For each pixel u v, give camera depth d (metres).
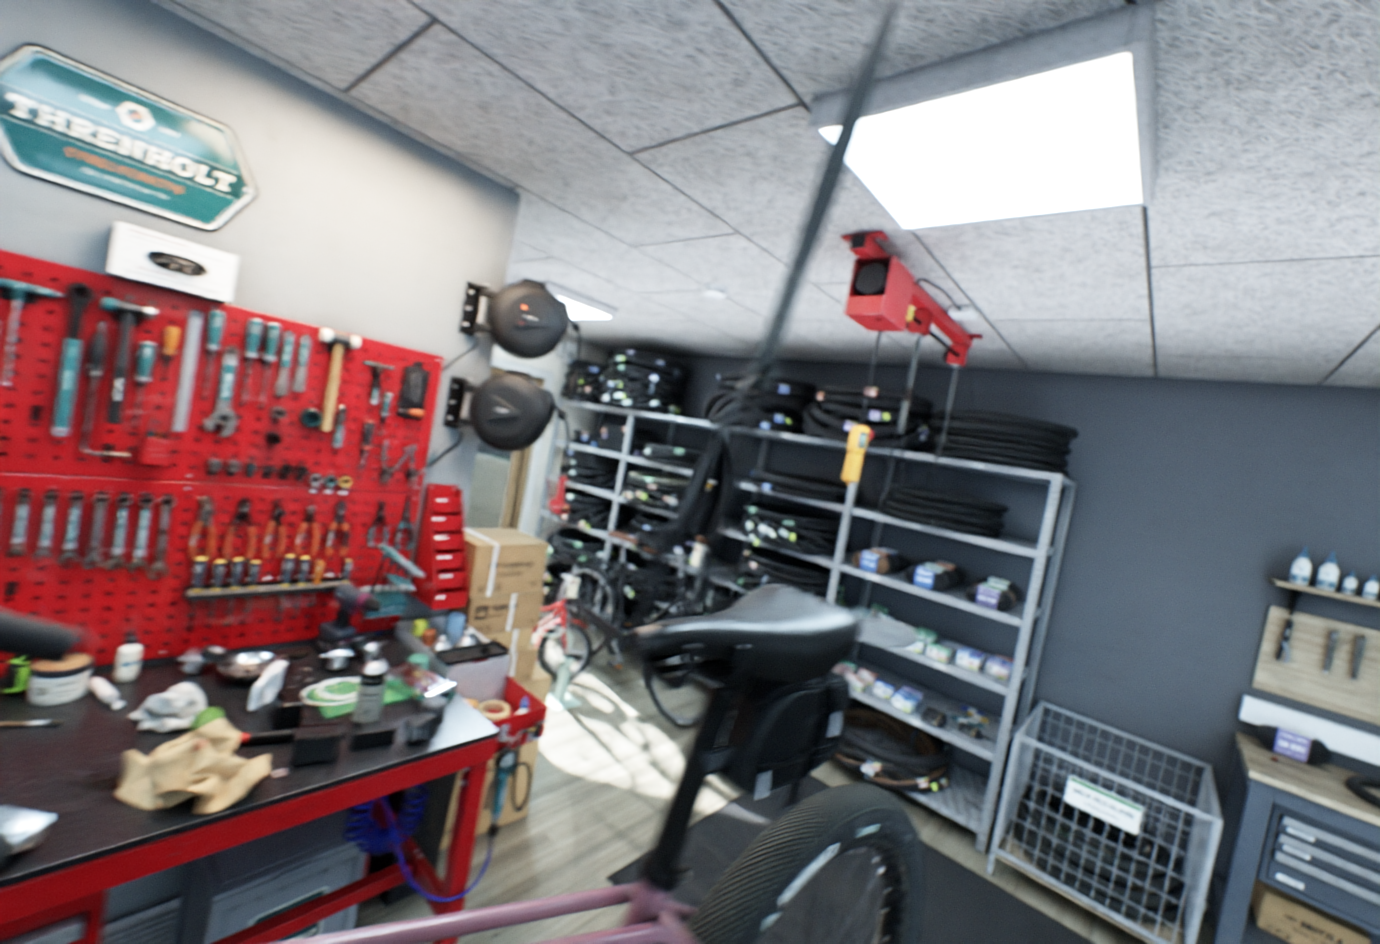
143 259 1.398
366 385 1.868
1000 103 1.093
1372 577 2.458
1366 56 0.921
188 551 1.595
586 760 3.064
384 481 1.959
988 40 1.032
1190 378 2.995
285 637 1.810
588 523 5.122
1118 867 2.521
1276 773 2.319
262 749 1.308
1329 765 2.524
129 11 1.363
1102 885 2.492
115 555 1.473
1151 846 2.650
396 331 1.927
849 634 0.613
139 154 1.408
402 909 1.984
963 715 3.305
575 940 0.484
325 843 1.733
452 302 2.052
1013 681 2.885
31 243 1.309
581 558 5.054
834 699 0.652
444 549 2.068
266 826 1.168
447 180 1.971
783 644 0.582
